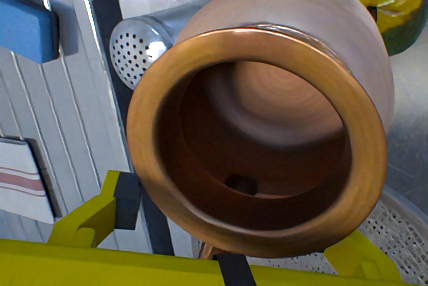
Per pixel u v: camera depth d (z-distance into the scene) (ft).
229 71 0.784
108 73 1.738
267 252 0.537
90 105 1.901
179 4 1.442
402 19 0.907
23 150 2.265
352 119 0.424
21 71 2.057
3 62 2.102
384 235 1.381
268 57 0.418
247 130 0.823
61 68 1.897
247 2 0.518
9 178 2.493
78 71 1.847
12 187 2.518
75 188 2.242
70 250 0.413
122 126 1.833
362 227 1.398
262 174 0.741
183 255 2.003
